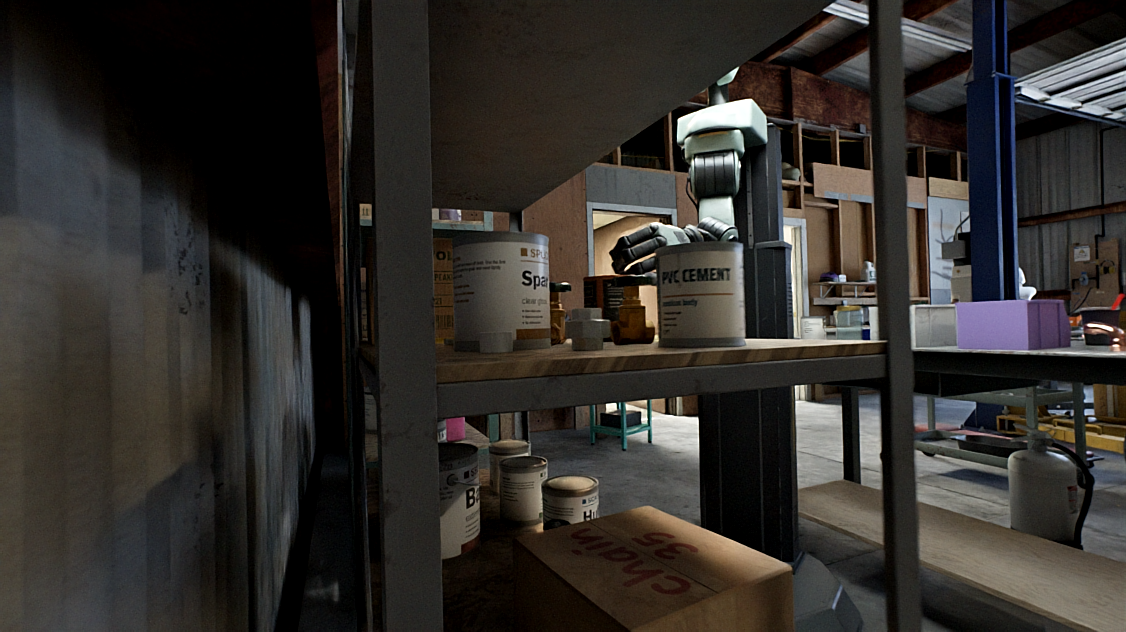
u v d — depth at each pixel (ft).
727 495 4.719
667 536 2.249
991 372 4.151
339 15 10.265
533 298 1.788
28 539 1.173
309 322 11.630
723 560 1.991
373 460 5.679
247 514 3.880
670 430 14.629
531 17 1.938
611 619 1.628
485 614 2.479
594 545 2.185
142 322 1.827
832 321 18.950
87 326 1.442
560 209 15.311
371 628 2.012
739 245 1.627
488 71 2.342
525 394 1.164
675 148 28.699
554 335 2.210
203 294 2.636
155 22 1.457
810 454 11.524
